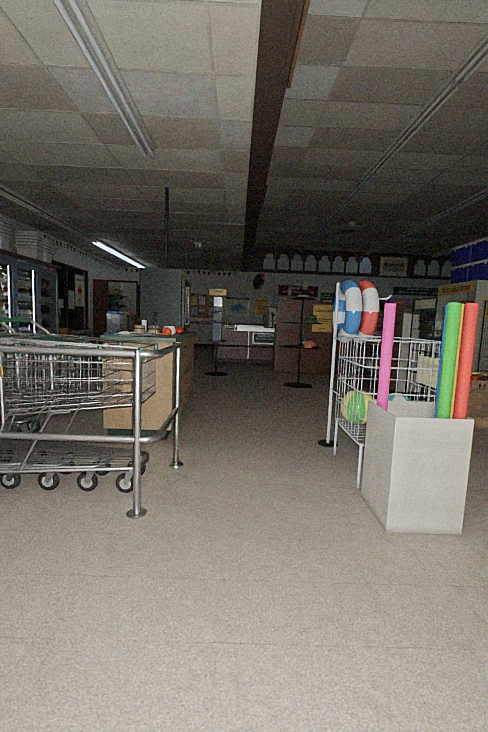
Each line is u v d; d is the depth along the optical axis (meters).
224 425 3.779
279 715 1.024
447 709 1.057
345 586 1.535
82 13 2.112
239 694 1.077
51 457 2.306
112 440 1.968
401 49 3.559
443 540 1.894
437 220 8.842
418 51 3.576
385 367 2.130
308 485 2.469
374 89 4.184
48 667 1.136
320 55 3.683
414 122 4.710
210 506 2.144
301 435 3.547
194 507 2.126
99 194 5.507
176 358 2.623
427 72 3.872
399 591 1.519
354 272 13.798
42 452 2.616
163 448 3.055
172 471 2.608
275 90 2.841
